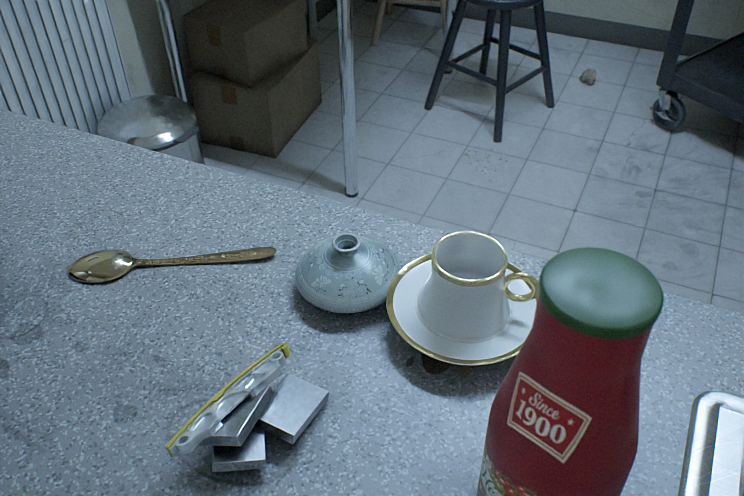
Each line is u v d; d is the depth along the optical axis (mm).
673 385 539
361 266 589
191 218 697
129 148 790
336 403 533
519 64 2815
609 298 319
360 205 2175
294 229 682
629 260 338
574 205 2156
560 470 363
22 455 505
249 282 630
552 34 3003
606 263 335
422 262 613
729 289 1884
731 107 2205
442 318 551
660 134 2432
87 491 483
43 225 693
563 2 2915
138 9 2105
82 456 504
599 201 2168
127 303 614
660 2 2759
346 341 577
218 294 620
